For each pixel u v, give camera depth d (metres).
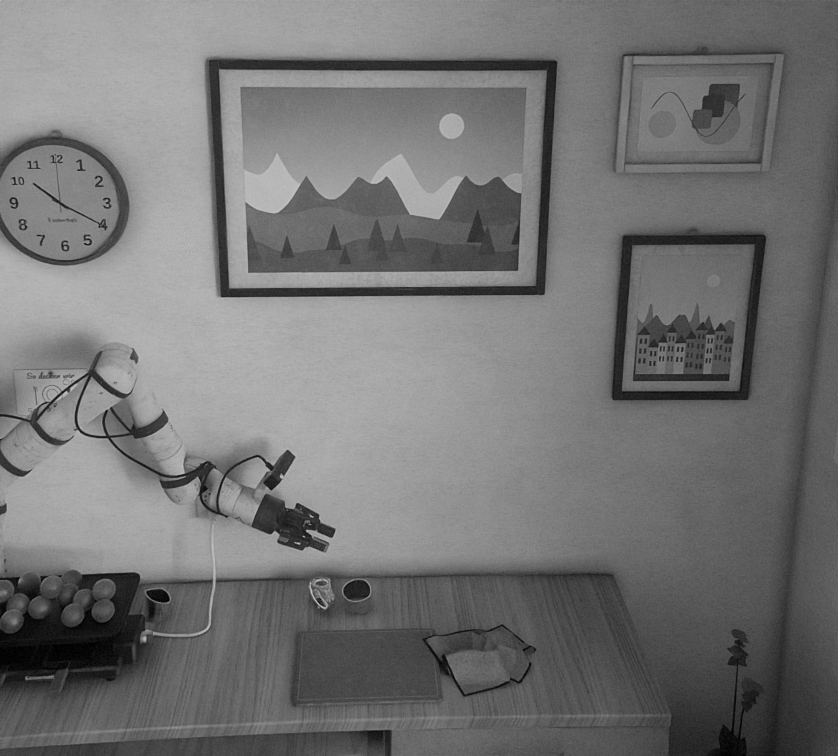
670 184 2.214
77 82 2.098
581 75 2.137
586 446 2.388
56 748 2.084
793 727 2.515
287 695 2.072
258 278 2.227
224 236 2.187
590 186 2.207
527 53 2.119
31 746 1.991
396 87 2.120
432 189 2.185
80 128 2.125
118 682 2.113
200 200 2.179
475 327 2.290
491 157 2.171
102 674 2.105
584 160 2.190
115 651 2.133
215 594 2.381
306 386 2.314
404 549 2.446
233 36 2.084
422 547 2.447
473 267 2.240
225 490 2.230
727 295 2.285
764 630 2.549
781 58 2.129
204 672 2.136
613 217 2.229
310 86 2.112
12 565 2.409
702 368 2.333
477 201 2.197
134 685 2.104
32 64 2.085
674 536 2.465
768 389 2.364
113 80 2.100
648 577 2.495
